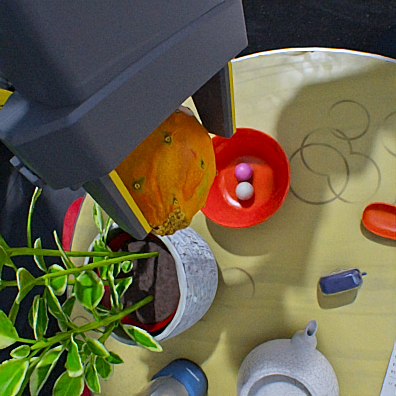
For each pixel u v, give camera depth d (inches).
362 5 40.46
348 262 13.11
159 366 16.67
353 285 11.27
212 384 15.12
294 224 14.50
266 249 14.96
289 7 45.89
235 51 4.53
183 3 3.39
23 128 2.98
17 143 2.93
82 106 2.90
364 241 12.91
